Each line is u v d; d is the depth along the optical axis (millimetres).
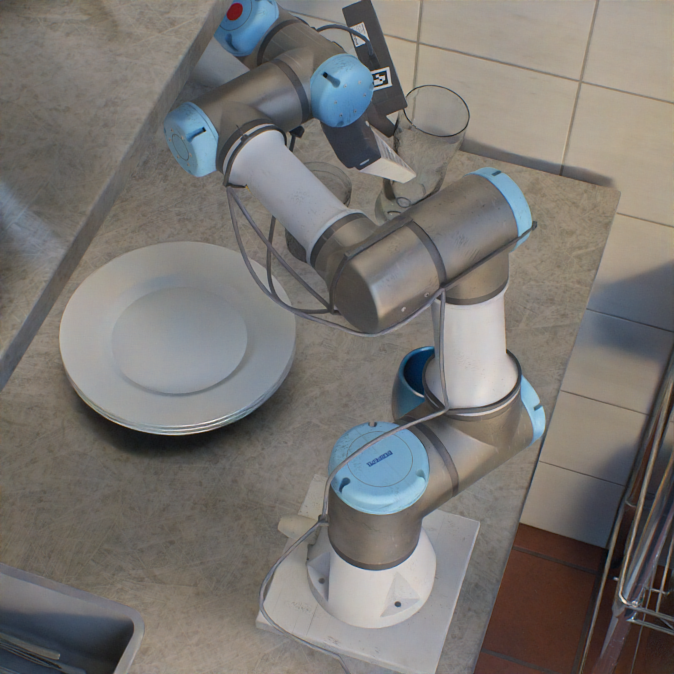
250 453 1588
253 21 1340
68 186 1123
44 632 1442
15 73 1196
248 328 1661
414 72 1834
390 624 1451
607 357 2132
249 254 1758
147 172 1834
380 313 1177
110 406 1577
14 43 1217
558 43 1727
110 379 1603
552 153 1862
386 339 1685
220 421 1576
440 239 1197
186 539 1522
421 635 1448
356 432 1343
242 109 1273
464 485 1374
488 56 1776
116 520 1534
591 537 2509
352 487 1307
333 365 1661
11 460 1576
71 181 1126
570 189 1833
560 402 2250
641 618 2445
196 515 1540
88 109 1173
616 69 1729
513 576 2485
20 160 1138
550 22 1708
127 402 1583
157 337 1653
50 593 1389
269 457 1585
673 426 2205
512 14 1717
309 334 1687
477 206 1215
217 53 1921
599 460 2332
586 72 1747
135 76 1198
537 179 1842
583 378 2187
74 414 1613
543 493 2455
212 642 1454
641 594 1638
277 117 1295
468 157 1862
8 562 1503
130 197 1808
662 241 1918
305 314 1222
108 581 1492
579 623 2437
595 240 1783
